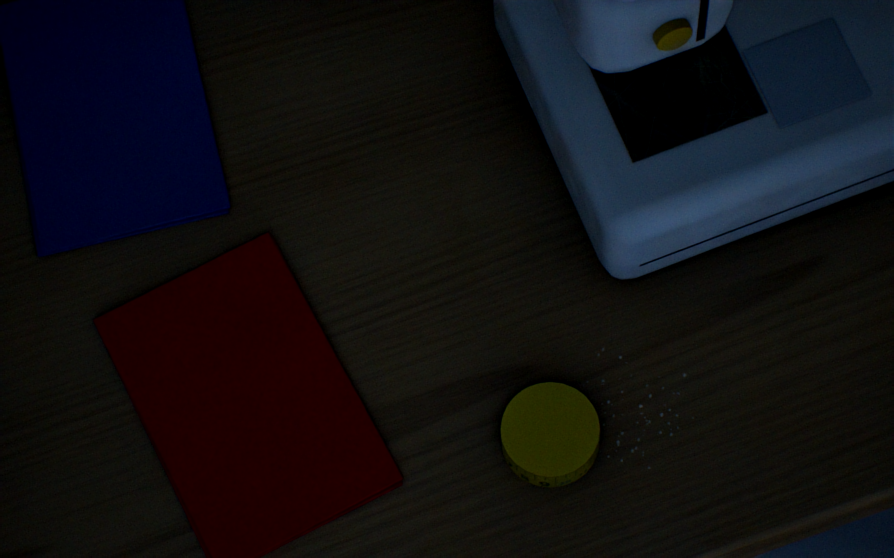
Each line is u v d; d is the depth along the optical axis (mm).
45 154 1140
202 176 1131
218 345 1095
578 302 1099
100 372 1097
